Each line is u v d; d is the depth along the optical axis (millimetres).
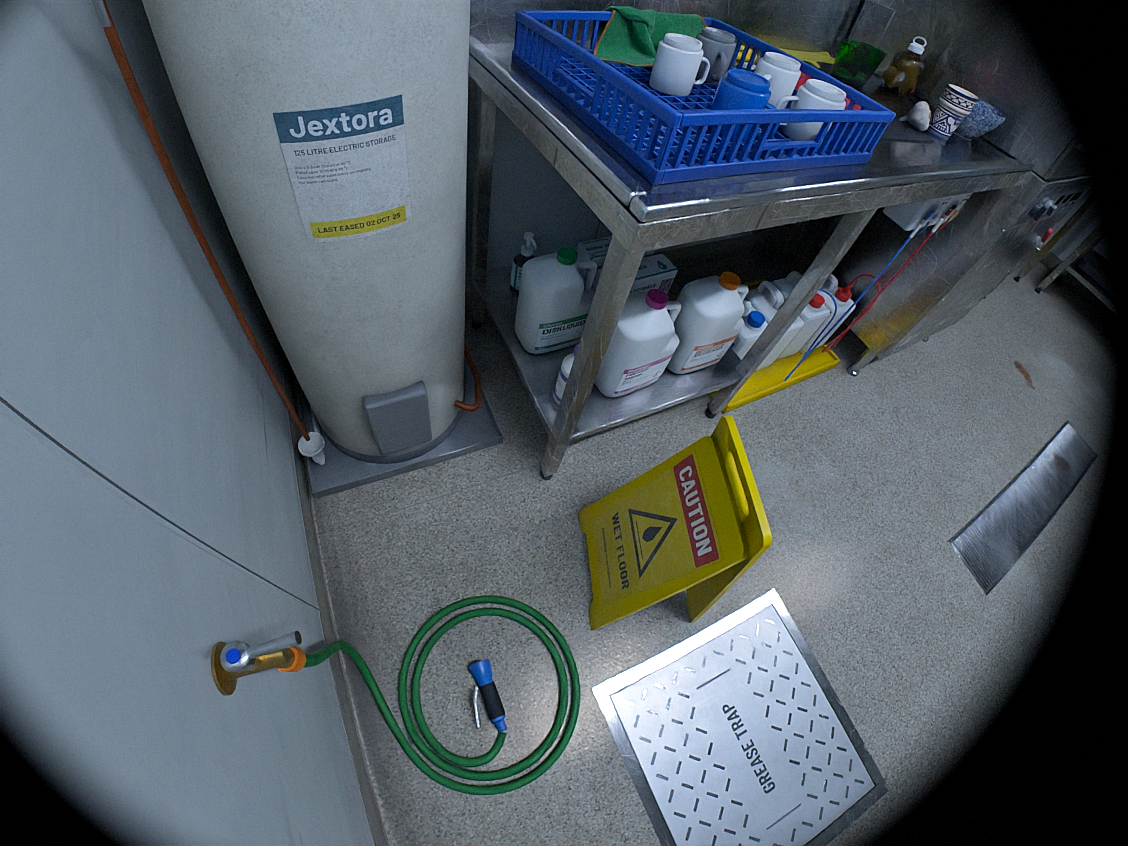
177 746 311
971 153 856
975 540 1157
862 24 1145
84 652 256
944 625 1003
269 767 447
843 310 1400
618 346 1022
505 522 1180
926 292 1217
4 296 272
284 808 435
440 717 889
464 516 1184
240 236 696
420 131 600
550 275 1060
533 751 854
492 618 1029
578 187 632
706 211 548
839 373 1566
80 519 302
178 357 584
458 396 1267
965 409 1487
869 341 1445
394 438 1104
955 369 1618
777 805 773
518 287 1358
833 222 1469
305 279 716
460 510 1194
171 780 283
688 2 1001
